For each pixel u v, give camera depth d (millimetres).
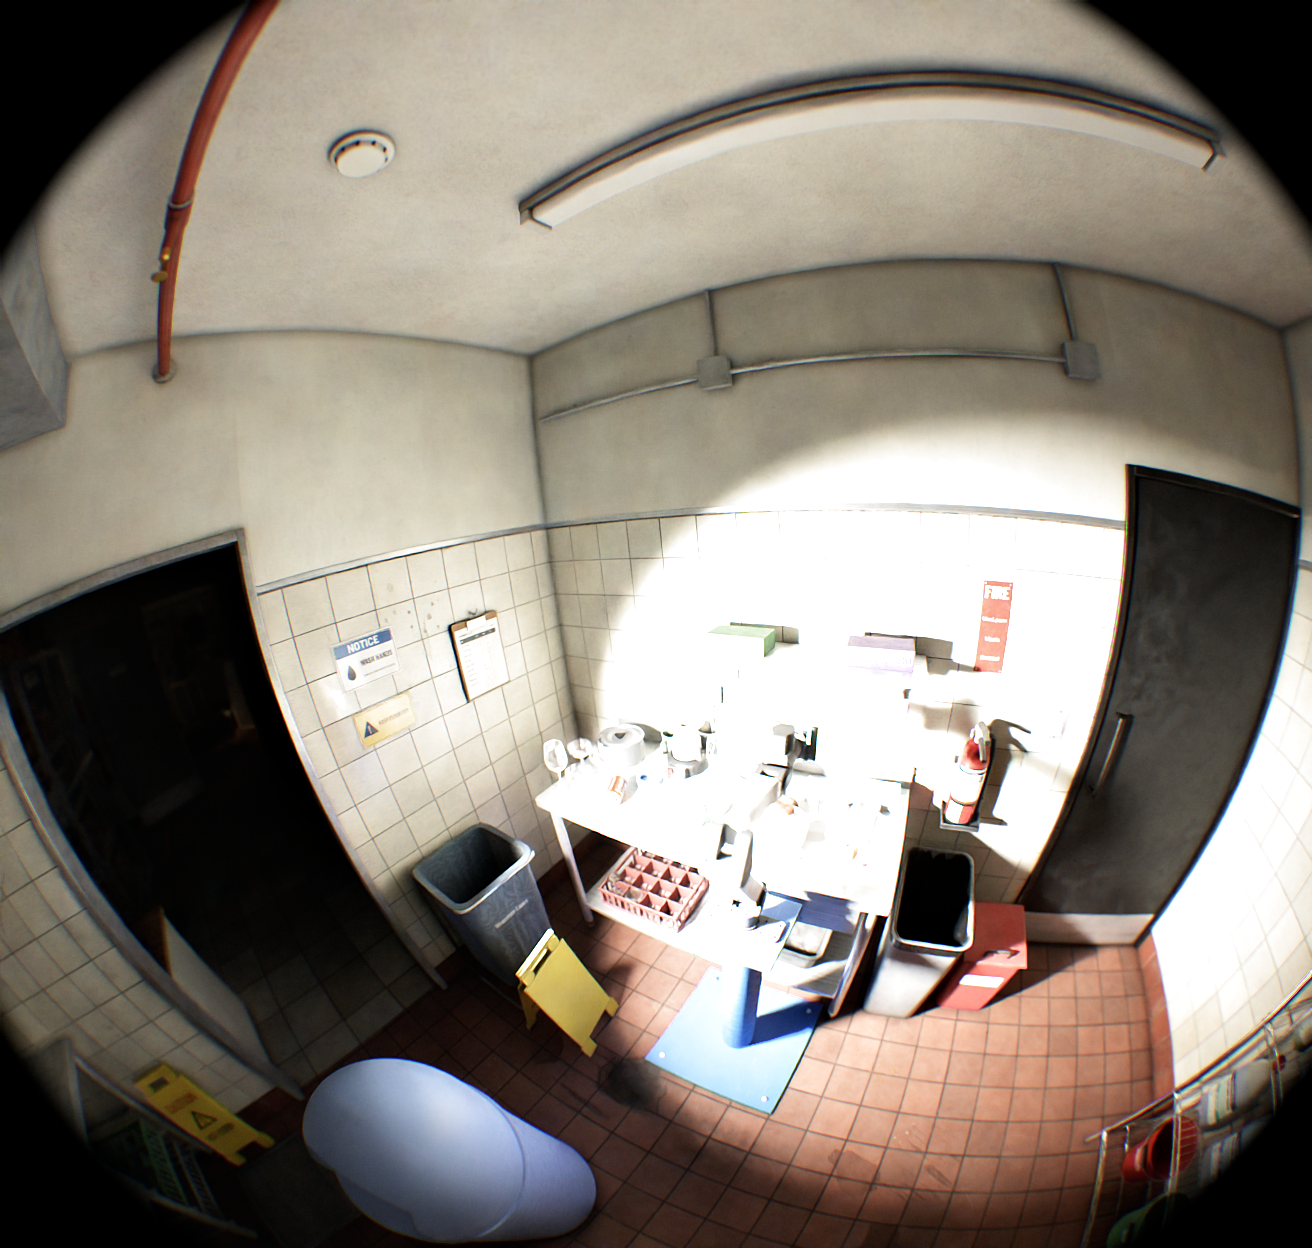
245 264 411
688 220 773
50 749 713
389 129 268
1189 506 622
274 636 963
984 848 1302
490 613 1687
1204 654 683
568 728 2177
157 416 508
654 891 1800
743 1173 678
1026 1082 654
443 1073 539
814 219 735
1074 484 849
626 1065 1156
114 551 483
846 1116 822
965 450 1008
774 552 1433
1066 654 999
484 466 1583
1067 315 660
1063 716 1039
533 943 1487
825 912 1055
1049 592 988
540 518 1887
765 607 1513
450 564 1515
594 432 1634
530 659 1922
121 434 421
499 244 770
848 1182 558
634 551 1719
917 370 996
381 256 652
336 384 988
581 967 1343
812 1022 1246
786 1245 366
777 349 1185
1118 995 750
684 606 1682
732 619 1594
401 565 1337
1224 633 616
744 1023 1101
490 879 1644
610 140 452
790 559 1411
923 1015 1141
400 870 1349
